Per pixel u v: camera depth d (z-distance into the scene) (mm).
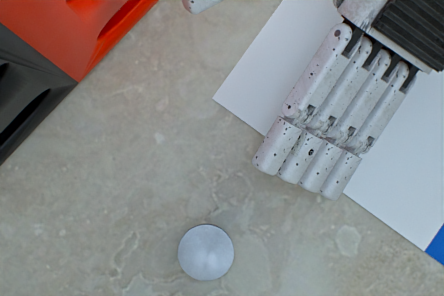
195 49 618
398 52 538
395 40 527
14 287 612
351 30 522
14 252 613
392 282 612
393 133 615
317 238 614
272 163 533
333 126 549
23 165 615
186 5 471
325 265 613
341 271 613
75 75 575
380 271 613
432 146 615
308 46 617
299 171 550
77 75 580
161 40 619
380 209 613
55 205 614
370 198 613
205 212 614
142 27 619
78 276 613
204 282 613
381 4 512
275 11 618
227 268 548
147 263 613
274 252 613
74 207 614
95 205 614
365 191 614
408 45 533
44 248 613
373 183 614
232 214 614
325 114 541
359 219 614
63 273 613
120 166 615
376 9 513
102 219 614
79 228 614
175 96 617
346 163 574
